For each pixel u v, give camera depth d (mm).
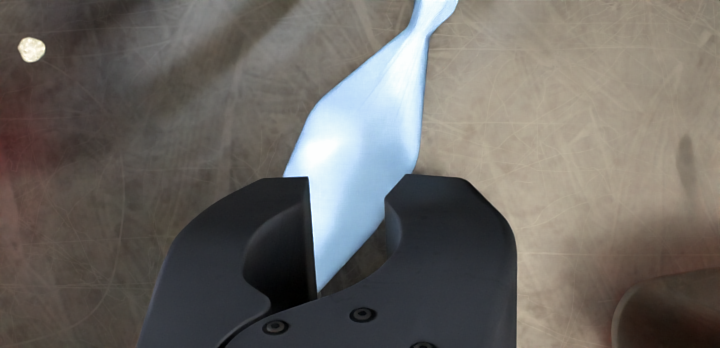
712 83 423
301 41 426
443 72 425
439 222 281
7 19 428
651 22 424
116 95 427
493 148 425
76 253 428
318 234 396
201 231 281
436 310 246
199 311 249
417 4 398
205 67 427
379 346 236
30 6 428
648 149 424
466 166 425
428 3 395
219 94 427
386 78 393
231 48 426
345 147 388
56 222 428
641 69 424
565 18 424
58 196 428
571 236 425
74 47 427
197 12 427
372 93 391
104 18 427
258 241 281
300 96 426
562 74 424
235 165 427
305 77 426
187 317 248
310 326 243
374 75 395
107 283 428
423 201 297
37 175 428
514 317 267
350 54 426
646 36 424
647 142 424
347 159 389
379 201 397
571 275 425
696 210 424
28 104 428
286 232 295
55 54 428
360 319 244
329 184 391
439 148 425
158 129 427
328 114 394
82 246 428
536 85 425
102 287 428
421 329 240
